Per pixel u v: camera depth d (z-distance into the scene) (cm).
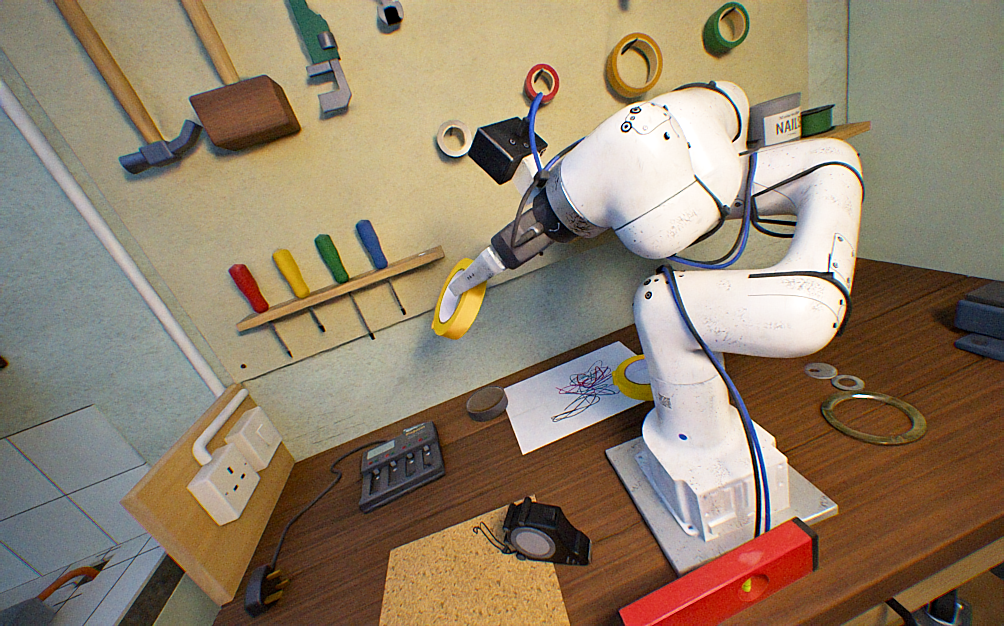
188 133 55.4
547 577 43.6
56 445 69.7
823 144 38.3
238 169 62.4
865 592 34.8
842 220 32.3
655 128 26.8
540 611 40.6
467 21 63.4
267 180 63.8
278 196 64.9
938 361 54.3
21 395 66.8
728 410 41.6
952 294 65.8
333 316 73.1
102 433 70.9
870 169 86.6
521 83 68.1
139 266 65.0
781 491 40.3
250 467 63.4
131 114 53.4
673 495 42.5
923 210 80.1
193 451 56.3
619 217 30.2
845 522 39.7
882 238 89.5
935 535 36.4
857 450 46.2
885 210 86.8
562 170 32.1
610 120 28.3
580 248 80.4
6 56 53.7
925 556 35.4
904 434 45.6
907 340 59.6
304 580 54.0
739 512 40.2
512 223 36.0
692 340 35.8
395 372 81.4
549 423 67.8
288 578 55.4
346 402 81.0
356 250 70.4
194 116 59.0
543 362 87.5
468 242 74.6
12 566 74.6
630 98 73.3
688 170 28.3
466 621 42.0
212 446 61.5
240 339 70.5
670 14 70.3
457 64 64.9
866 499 41.1
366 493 63.1
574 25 67.2
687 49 72.9
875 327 64.4
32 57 52.9
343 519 62.3
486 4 63.3
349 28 60.1
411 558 51.3
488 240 75.4
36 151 55.3
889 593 36.0
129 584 66.8
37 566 75.7
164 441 74.8
